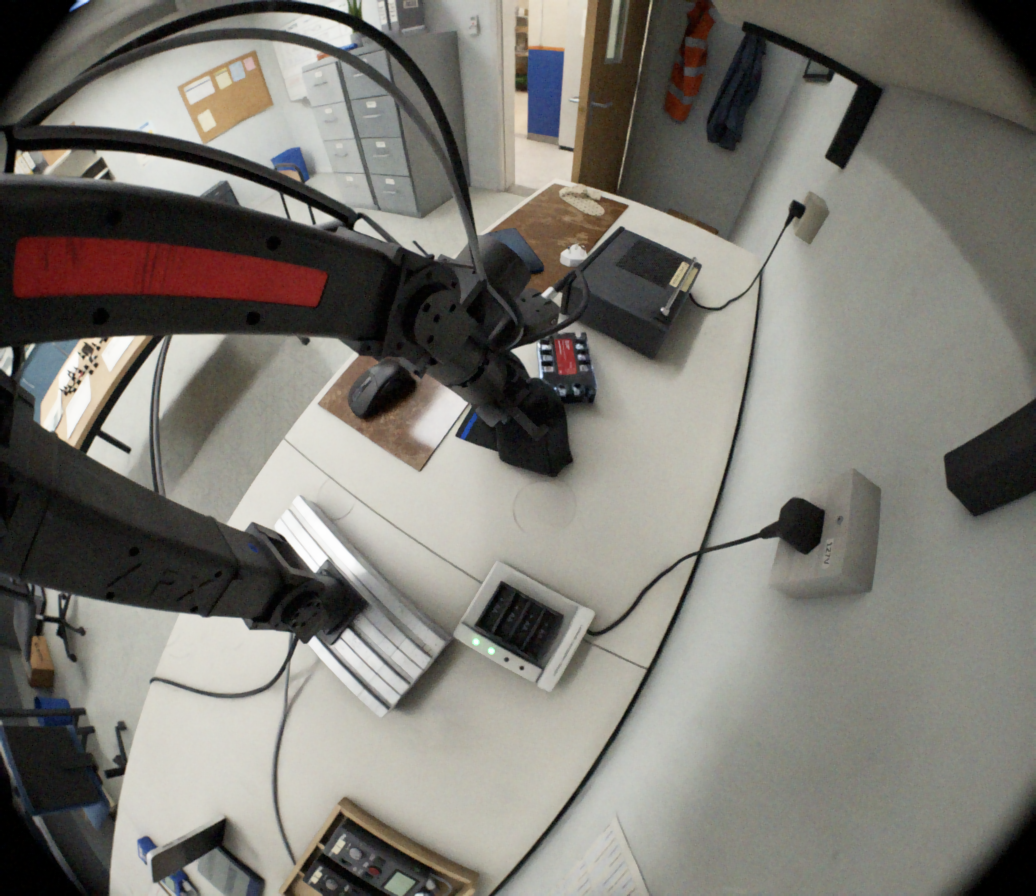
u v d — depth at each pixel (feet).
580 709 1.039
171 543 0.349
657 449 1.473
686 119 4.247
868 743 0.242
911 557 0.361
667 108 4.065
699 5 2.117
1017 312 0.170
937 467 0.361
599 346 1.706
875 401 0.622
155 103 2.943
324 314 0.432
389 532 1.307
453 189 0.514
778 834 0.251
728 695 0.677
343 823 0.703
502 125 6.068
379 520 1.325
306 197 0.429
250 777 0.779
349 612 1.032
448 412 1.522
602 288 1.546
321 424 1.505
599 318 1.635
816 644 0.503
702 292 1.936
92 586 0.208
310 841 0.680
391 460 1.435
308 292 0.389
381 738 0.960
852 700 0.330
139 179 4.135
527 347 1.693
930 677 0.208
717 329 1.800
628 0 2.028
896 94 0.408
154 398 0.540
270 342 5.572
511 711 1.036
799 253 1.503
